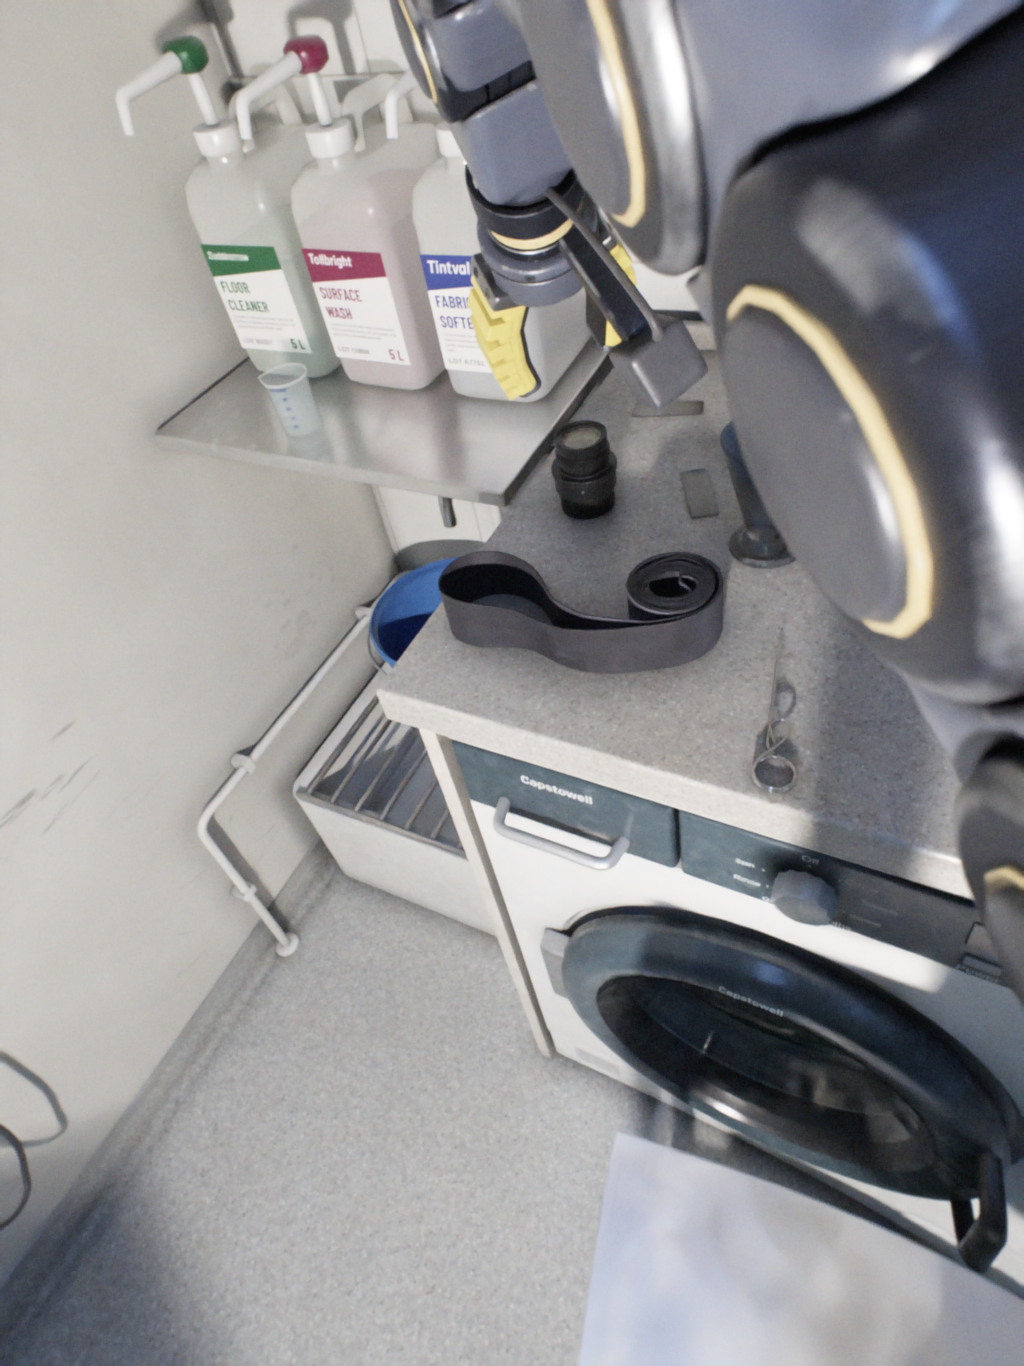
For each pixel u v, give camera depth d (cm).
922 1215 108.1
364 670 163.8
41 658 102.6
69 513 101.8
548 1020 123.8
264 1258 124.3
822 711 61.7
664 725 62.9
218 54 108.5
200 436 105.6
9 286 91.2
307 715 150.8
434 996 145.4
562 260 34.3
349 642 152.0
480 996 144.2
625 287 29.0
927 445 5.6
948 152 5.5
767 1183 56.0
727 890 74.5
